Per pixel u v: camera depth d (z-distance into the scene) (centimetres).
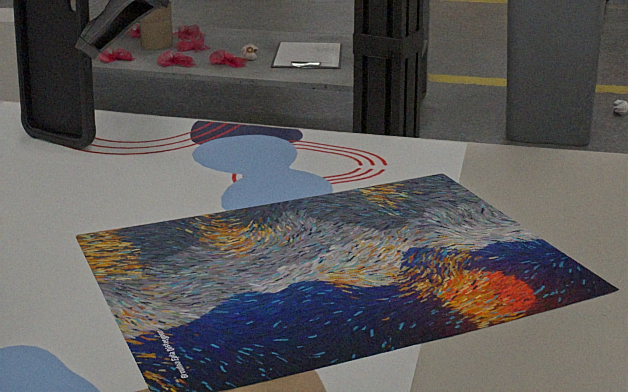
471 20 456.5
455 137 303.3
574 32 283.9
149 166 79.4
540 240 64.4
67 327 55.0
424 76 347.9
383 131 111.4
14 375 50.1
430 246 64.1
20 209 71.2
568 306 55.8
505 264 61.3
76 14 80.4
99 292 59.0
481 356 51.1
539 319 54.6
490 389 48.1
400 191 73.3
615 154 79.4
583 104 288.3
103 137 86.3
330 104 338.5
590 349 51.1
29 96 86.6
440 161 79.2
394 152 81.4
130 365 51.1
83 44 79.4
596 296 56.7
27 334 54.2
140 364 51.1
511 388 48.1
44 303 57.7
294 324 54.9
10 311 56.7
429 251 63.4
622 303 55.8
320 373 50.1
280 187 74.7
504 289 58.1
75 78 83.1
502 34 429.3
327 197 72.5
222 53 321.7
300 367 50.6
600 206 69.5
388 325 54.5
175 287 59.5
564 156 79.5
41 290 59.3
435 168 77.7
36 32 84.8
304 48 334.7
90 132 82.5
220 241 65.7
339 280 59.9
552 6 284.1
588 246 63.3
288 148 83.0
